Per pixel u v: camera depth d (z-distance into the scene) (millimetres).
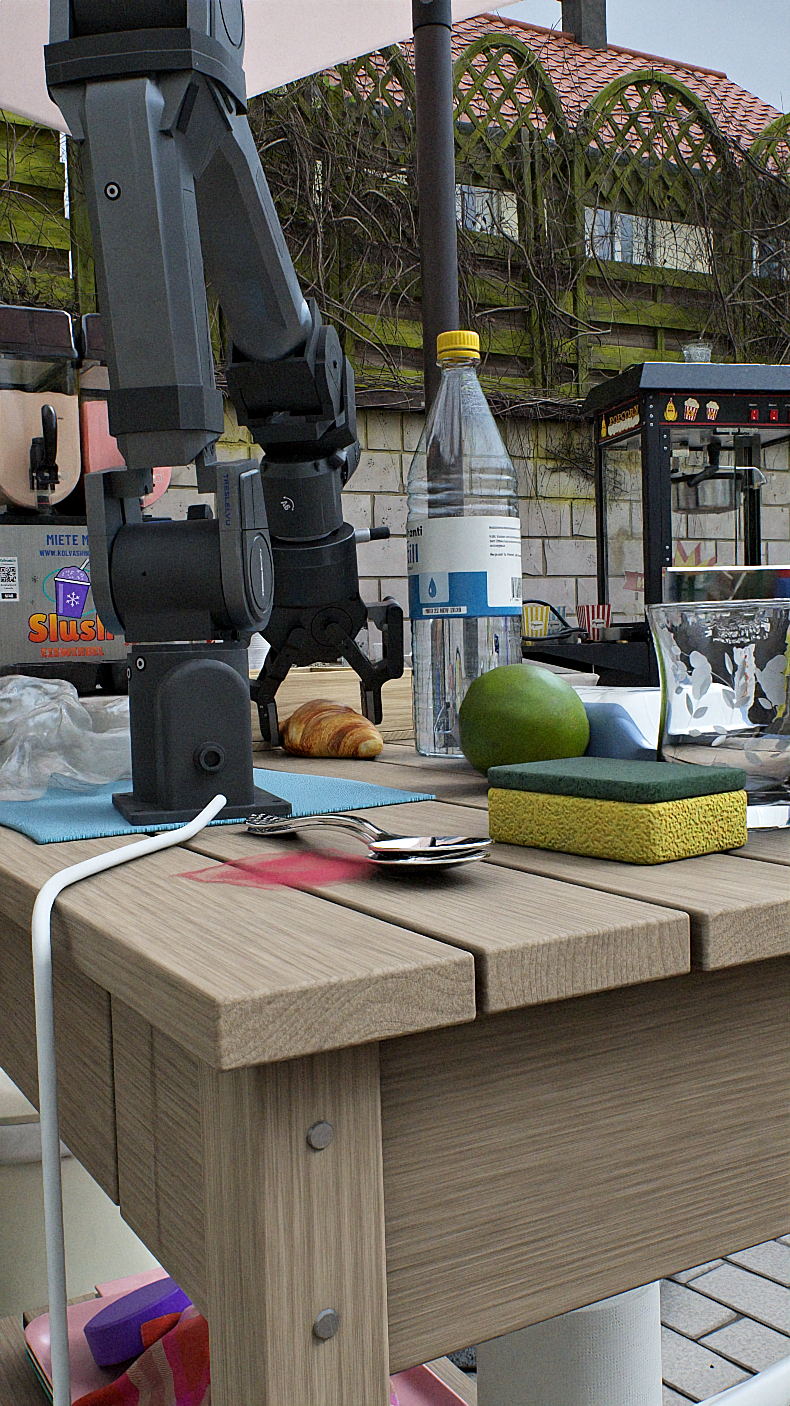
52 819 658
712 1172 455
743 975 460
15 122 3374
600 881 463
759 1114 466
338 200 3825
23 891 499
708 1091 453
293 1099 361
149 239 622
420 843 503
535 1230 418
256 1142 356
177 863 529
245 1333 366
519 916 410
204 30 616
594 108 4294
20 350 2706
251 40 2794
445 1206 400
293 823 571
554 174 4254
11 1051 660
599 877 471
